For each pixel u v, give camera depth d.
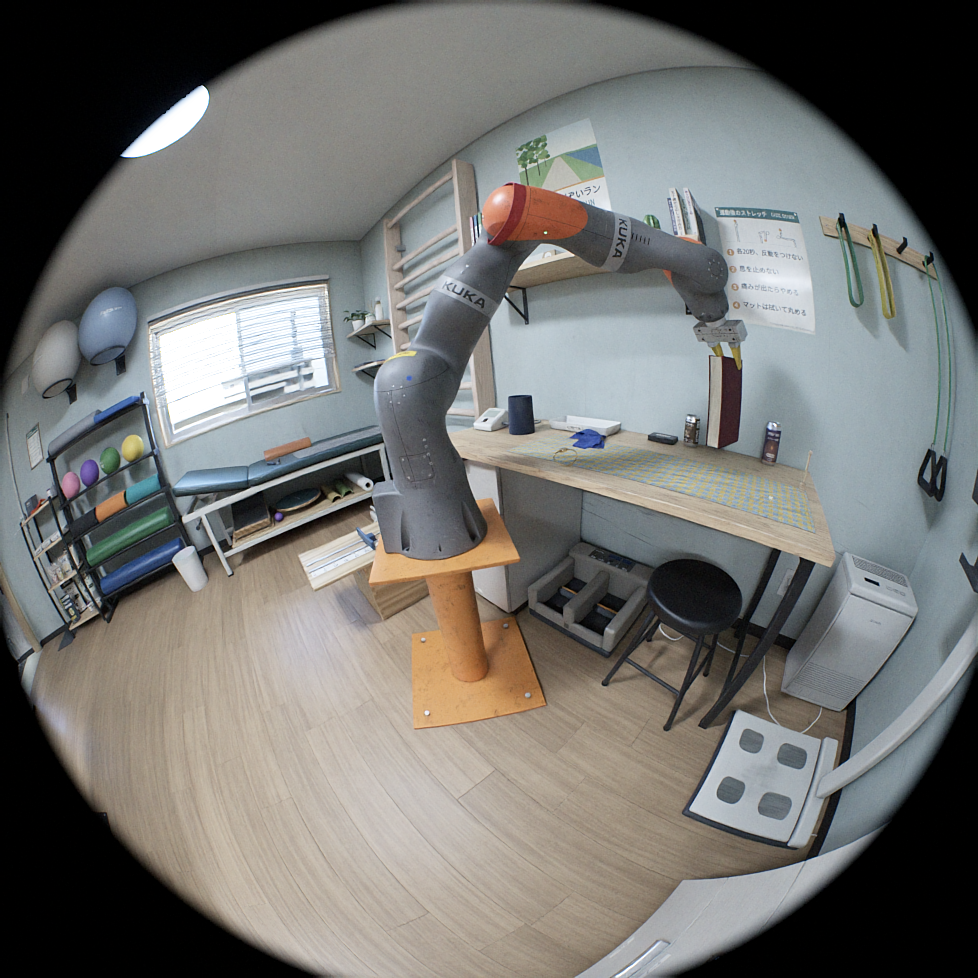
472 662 0.928
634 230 0.402
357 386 2.513
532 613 1.236
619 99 0.385
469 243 1.169
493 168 0.946
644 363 0.969
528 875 0.361
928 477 0.247
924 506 0.273
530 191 0.350
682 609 0.634
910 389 0.249
